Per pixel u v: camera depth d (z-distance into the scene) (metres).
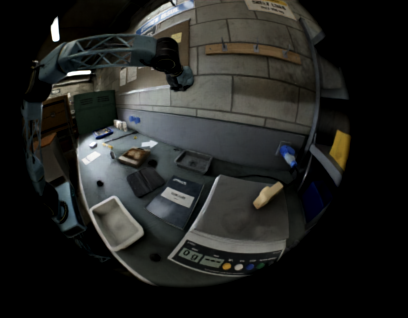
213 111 0.508
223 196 0.213
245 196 0.194
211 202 0.198
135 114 0.893
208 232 0.110
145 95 0.772
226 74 0.420
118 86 1.065
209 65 0.450
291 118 0.279
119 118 1.185
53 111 0.617
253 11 0.179
